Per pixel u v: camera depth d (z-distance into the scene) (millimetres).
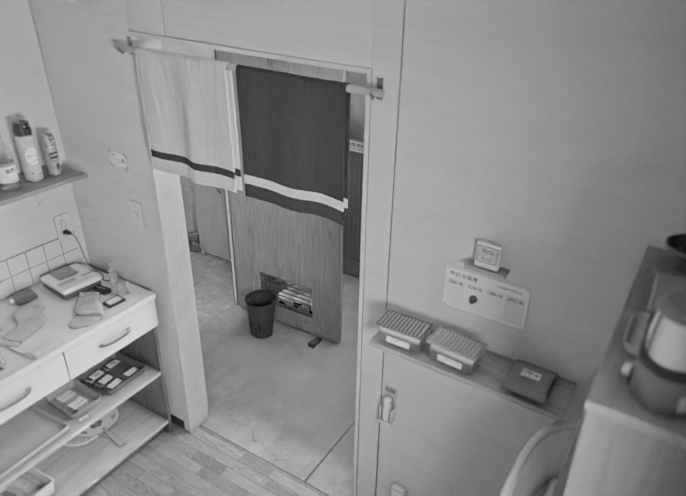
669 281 1213
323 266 3485
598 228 1516
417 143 1690
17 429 2524
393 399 2157
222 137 2023
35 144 2383
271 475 2828
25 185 2378
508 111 1517
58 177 2460
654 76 1318
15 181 2331
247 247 3746
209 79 1946
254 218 3609
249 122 1927
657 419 892
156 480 2795
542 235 1602
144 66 2080
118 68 2237
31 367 2214
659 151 1372
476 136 1588
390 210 1834
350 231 4271
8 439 2477
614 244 1511
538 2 1381
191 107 2026
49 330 2390
